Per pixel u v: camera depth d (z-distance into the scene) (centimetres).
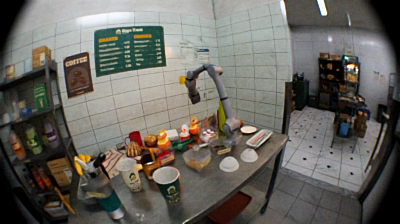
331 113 325.7
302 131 259.0
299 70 440.3
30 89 67.6
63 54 87.0
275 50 135.3
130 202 45.3
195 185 55.7
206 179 58.9
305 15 271.4
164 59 157.1
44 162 82.4
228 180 56.7
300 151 195.5
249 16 145.2
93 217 33.6
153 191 52.5
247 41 160.3
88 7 88.6
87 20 93.3
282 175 155.8
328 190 102.6
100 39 108.6
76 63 98.7
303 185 127.5
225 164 63.7
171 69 165.1
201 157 76.2
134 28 127.6
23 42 49.4
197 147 84.6
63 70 90.9
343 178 106.1
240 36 165.9
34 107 73.4
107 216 36.1
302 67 426.7
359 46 212.2
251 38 154.5
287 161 180.5
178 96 177.5
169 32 153.2
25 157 54.9
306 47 388.3
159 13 139.6
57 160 78.2
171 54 161.1
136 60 137.8
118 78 130.1
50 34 70.4
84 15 89.2
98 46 109.3
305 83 366.4
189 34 169.7
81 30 92.7
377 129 159.7
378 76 176.8
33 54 51.6
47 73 63.2
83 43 98.3
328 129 240.1
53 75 84.4
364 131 156.6
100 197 32.2
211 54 197.0
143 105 152.4
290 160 180.9
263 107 167.8
